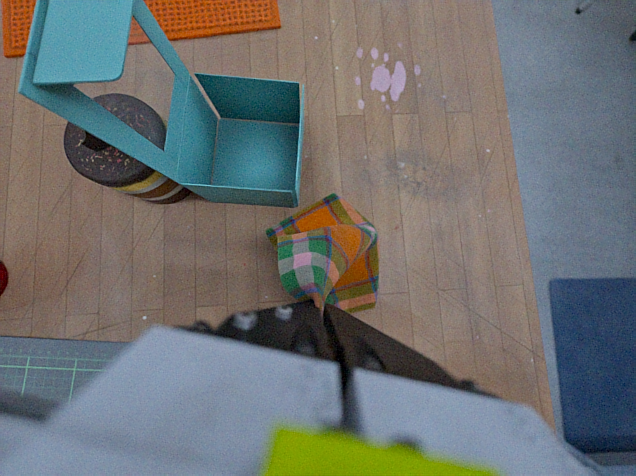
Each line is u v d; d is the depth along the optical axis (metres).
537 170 1.270
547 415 0.251
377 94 0.281
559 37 1.360
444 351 0.253
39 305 0.242
